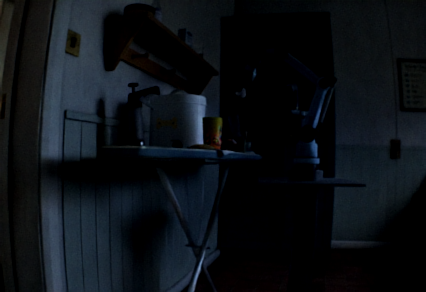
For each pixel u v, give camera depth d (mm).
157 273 1760
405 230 2864
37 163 959
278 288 2104
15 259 993
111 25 1296
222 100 2985
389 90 2956
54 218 1002
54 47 981
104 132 1303
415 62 2858
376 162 2984
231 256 2888
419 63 2844
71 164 1112
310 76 1531
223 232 2877
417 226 2825
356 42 3062
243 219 2834
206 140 1283
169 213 1916
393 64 2941
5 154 995
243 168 2846
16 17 1027
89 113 1214
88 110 1207
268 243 2754
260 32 2824
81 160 1166
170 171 1925
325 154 2638
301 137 1488
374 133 3002
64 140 1075
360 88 3050
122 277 1418
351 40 3078
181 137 1345
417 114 2861
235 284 2197
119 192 1413
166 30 1393
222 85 2980
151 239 1700
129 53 1434
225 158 1201
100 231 1274
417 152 2851
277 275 2368
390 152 2941
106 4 1267
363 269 2380
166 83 1864
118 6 1354
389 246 2899
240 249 2886
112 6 1310
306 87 2696
